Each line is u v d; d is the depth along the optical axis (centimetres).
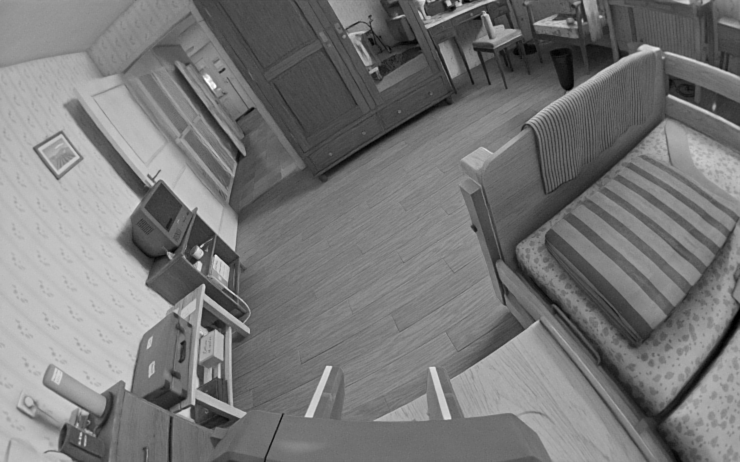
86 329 104.2
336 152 266.7
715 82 51.0
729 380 27.4
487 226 79.4
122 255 156.9
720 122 56.4
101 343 109.1
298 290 196.2
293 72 220.7
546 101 212.1
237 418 127.6
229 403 136.0
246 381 160.6
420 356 128.3
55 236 107.8
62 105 139.5
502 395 38.3
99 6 136.7
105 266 138.0
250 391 154.1
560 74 181.2
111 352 112.3
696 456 24.3
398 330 143.2
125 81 209.0
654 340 44.5
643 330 42.6
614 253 55.6
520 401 36.4
